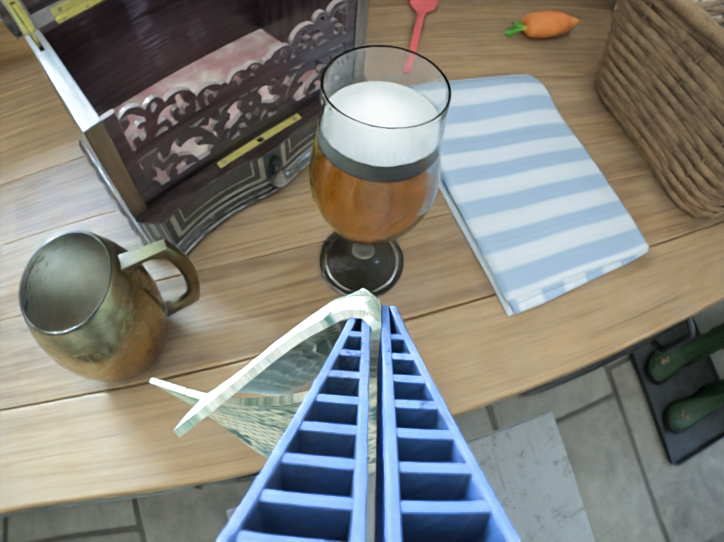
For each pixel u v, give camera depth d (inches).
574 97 21.08
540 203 17.44
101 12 13.28
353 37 15.23
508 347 14.93
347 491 2.85
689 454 45.51
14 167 17.34
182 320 14.74
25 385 13.17
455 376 14.40
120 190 12.59
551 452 20.34
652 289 16.25
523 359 14.75
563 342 15.09
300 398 5.30
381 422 3.48
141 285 11.49
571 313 15.60
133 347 11.35
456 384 14.29
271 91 14.48
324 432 3.05
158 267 15.53
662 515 42.65
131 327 11.01
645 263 16.79
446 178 17.56
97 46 14.21
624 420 48.43
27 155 17.67
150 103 11.23
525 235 16.63
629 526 42.17
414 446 3.08
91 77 15.01
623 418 48.54
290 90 15.12
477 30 23.02
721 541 41.41
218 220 16.13
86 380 13.52
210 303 15.07
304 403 3.30
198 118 13.01
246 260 15.88
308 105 16.43
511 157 18.42
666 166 18.00
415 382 3.67
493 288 15.90
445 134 18.62
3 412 12.65
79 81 14.71
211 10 16.87
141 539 39.94
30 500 11.46
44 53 11.68
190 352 14.27
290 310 15.13
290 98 15.44
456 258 16.36
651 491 44.16
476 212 16.92
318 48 14.45
